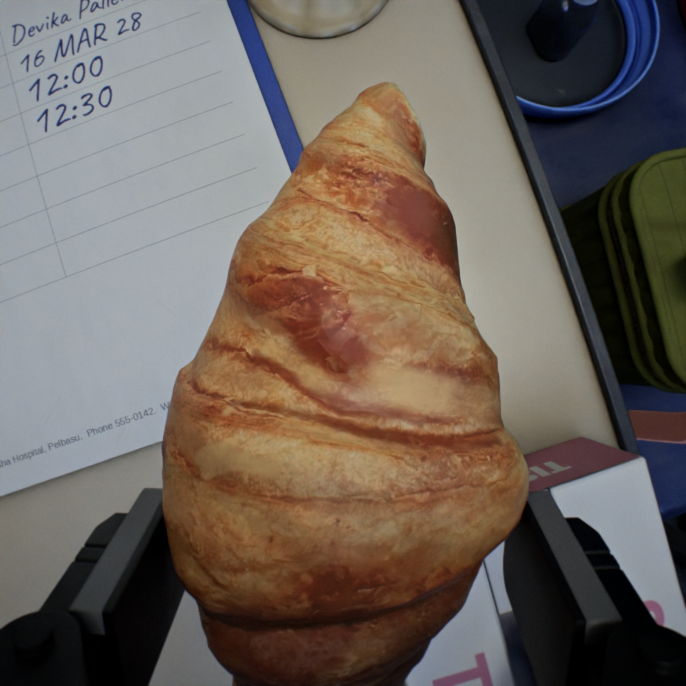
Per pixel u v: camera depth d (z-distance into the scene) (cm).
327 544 8.3
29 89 30.4
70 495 28.2
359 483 8.5
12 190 29.7
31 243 29.4
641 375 36.4
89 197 29.6
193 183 29.7
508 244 29.8
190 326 28.8
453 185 30.1
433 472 8.9
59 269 29.2
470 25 31.0
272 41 31.1
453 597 9.7
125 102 30.3
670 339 32.5
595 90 49.5
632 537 22.2
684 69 50.0
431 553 8.6
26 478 27.9
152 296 29.0
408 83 30.8
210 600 9.0
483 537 9.0
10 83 30.5
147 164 29.9
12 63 30.6
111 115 30.2
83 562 9.5
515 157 30.3
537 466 25.8
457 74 30.9
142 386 28.5
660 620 21.7
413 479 8.7
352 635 9.1
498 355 29.1
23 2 31.1
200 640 27.3
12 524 28.0
